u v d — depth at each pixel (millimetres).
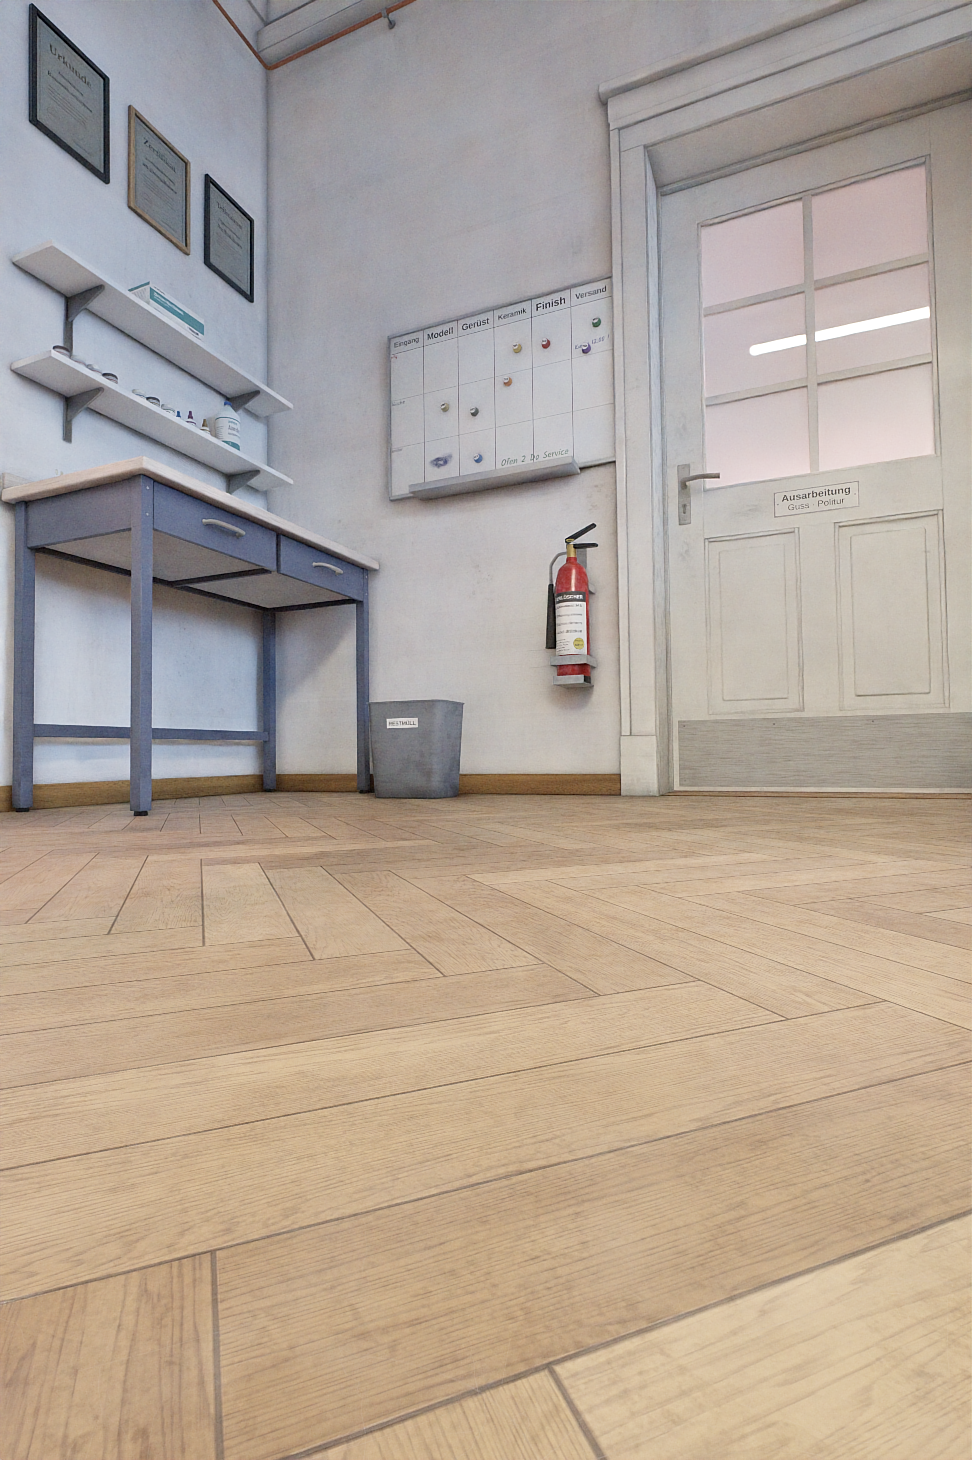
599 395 2362
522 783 2427
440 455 2592
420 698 2613
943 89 2135
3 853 1064
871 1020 368
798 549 2316
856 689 2242
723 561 2409
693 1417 150
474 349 2549
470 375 2553
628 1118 272
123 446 2290
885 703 2216
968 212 2153
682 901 665
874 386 2257
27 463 1998
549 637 2344
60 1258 200
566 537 2408
